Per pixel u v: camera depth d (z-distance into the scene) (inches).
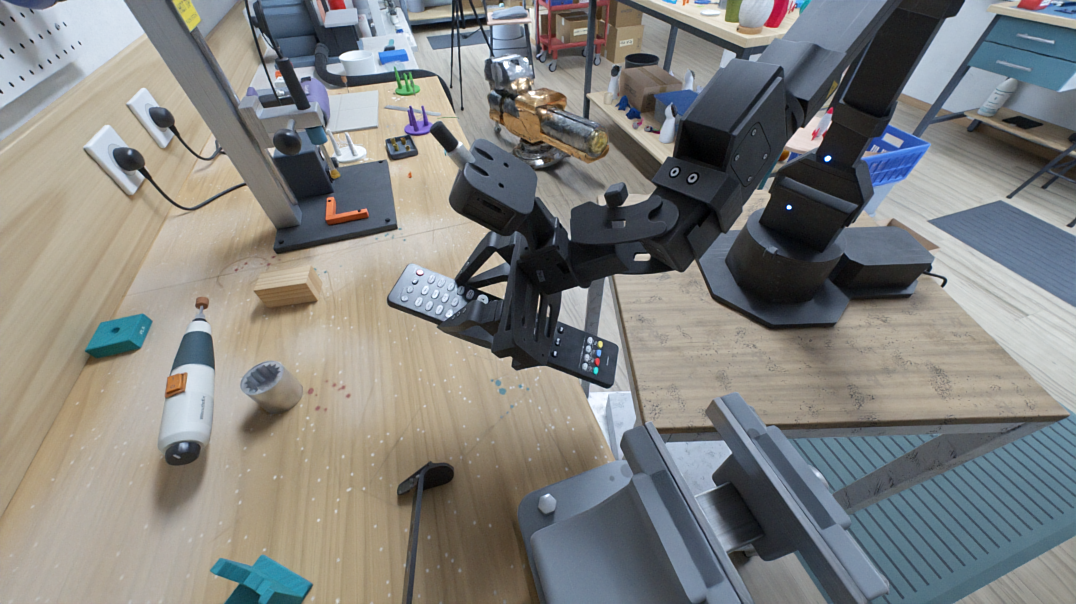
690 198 9.41
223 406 18.04
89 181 22.91
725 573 9.39
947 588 41.10
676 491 10.58
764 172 10.06
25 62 21.02
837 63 8.98
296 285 21.30
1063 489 47.33
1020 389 17.70
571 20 142.33
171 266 24.75
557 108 89.68
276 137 19.93
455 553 13.92
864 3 9.17
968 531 44.54
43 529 14.75
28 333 17.61
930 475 22.65
